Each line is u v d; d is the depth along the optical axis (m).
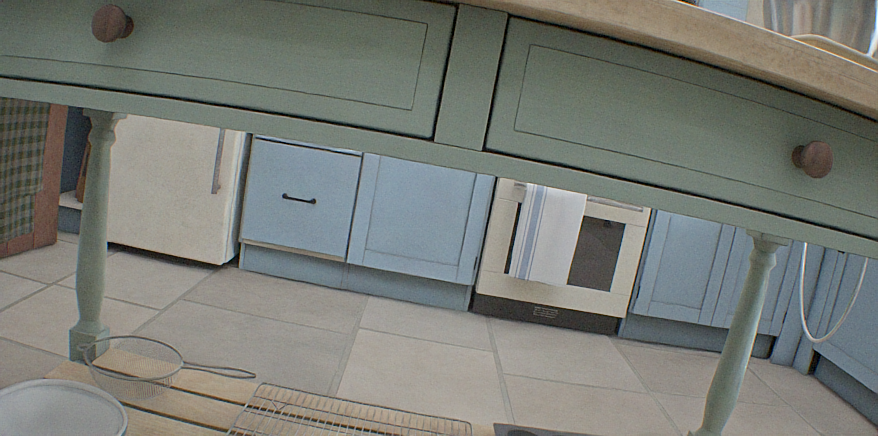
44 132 0.971
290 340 1.965
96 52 0.525
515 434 1.220
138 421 0.994
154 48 0.526
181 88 0.535
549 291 2.545
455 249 2.514
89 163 1.116
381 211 2.483
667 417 1.896
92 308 1.169
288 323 2.104
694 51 0.502
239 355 1.773
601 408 1.892
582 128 0.545
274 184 2.448
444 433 1.163
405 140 0.547
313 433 1.109
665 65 0.537
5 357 1.371
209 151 2.345
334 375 1.787
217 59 0.530
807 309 2.576
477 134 0.547
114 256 2.374
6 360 1.359
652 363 2.386
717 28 0.487
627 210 2.490
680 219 2.503
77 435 0.847
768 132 0.547
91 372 1.007
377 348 2.053
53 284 1.933
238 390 1.202
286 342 1.942
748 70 0.517
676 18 0.485
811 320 2.542
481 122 0.545
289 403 1.158
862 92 0.496
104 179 1.131
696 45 0.490
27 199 0.990
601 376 2.162
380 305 2.494
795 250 2.526
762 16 1.003
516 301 2.625
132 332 1.743
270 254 2.571
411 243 2.507
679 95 0.541
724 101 0.542
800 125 0.546
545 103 0.541
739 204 0.563
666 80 0.538
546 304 2.556
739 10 2.595
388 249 2.510
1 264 1.969
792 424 1.953
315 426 1.091
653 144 0.548
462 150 0.549
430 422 1.244
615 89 0.539
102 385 1.002
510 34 0.531
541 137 0.548
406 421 1.229
